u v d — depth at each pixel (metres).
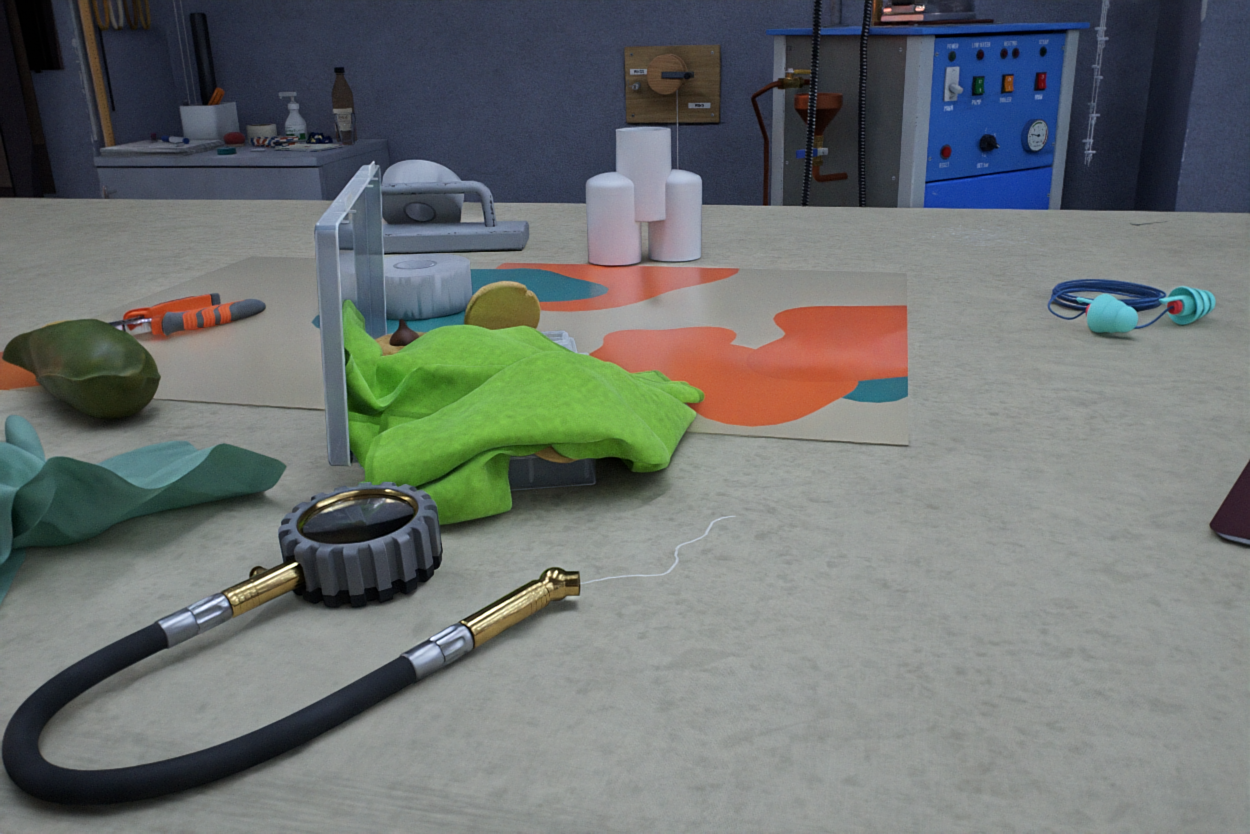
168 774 0.355
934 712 0.393
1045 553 0.505
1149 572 0.485
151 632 0.429
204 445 0.667
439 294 0.931
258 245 1.282
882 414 0.681
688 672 0.422
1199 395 0.703
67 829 0.347
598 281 1.048
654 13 2.869
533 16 2.947
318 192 2.812
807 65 2.348
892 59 2.135
